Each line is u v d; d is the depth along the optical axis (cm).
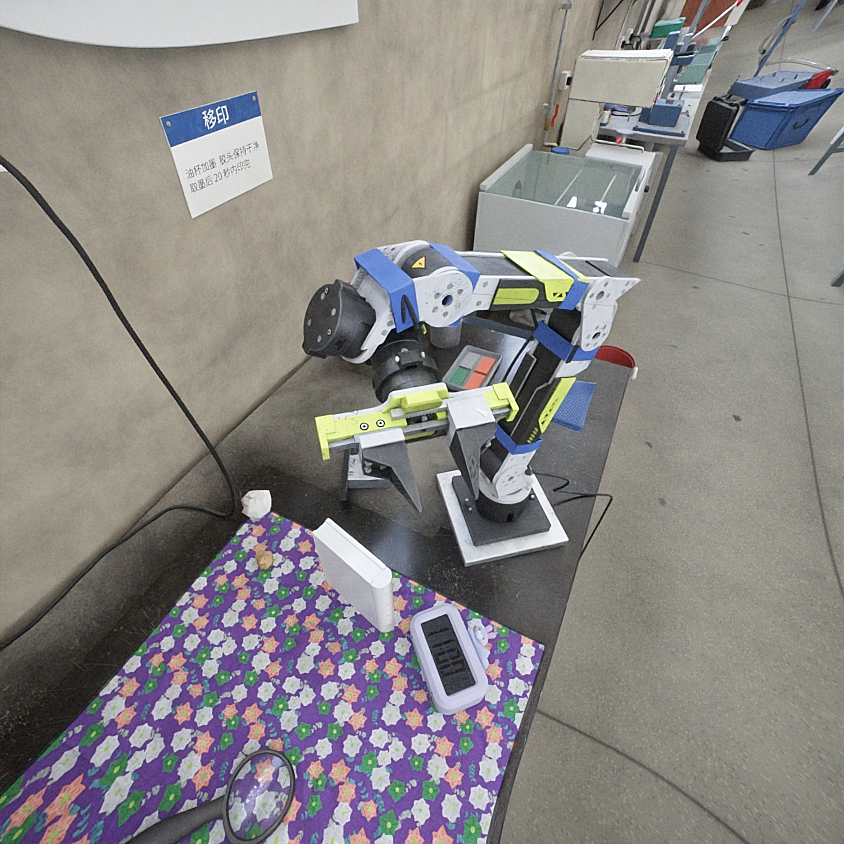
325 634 70.2
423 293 39.9
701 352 249.8
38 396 62.7
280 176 90.8
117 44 57.1
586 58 219.3
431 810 55.4
